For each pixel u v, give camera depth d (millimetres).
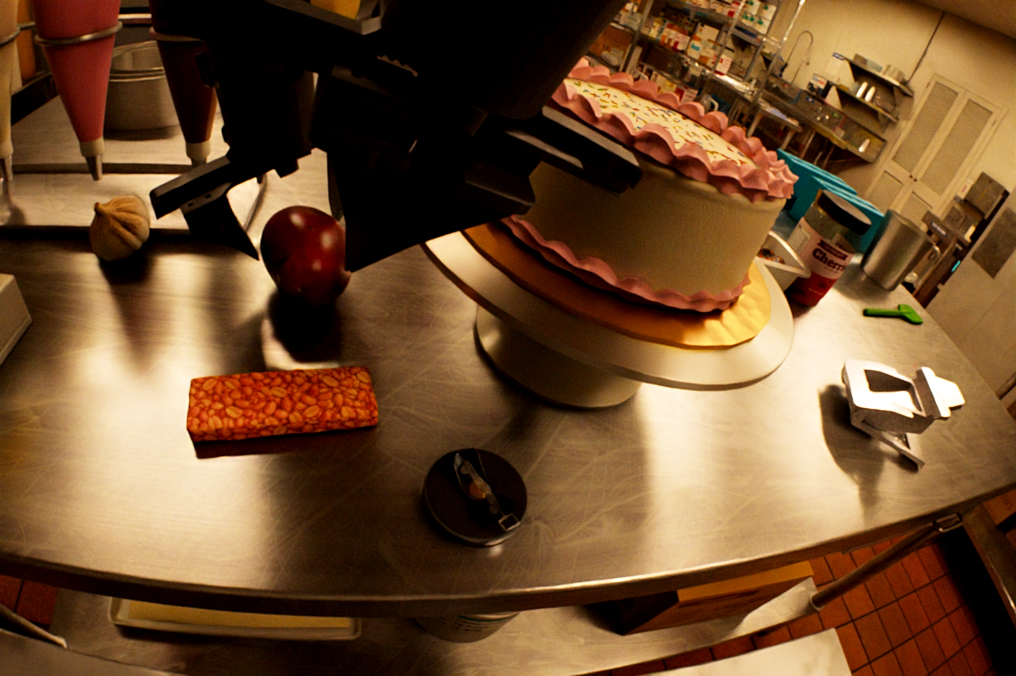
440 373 352
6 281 231
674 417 387
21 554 170
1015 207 1797
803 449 405
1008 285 1870
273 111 226
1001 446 556
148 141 486
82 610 600
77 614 591
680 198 228
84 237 342
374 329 365
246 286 359
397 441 301
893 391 465
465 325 397
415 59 112
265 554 225
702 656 1106
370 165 127
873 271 860
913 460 436
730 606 859
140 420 252
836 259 571
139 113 489
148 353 286
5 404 219
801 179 979
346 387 301
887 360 608
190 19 96
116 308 303
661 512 316
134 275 331
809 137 4577
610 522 300
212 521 227
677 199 229
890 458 436
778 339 296
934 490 420
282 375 293
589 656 834
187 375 285
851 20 4218
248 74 201
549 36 107
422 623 784
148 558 200
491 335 381
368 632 765
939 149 3421
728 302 285
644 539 297
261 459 263
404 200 169
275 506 246
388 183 135
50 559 176
